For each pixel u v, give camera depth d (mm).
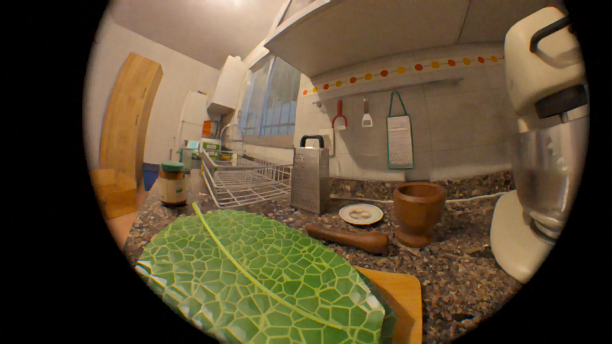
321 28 390
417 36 378
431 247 114
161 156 911
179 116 1320
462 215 163
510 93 127
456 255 74
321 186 317
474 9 186
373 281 73
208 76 1866
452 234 122
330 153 529
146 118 688
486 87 273
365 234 156
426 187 204
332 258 89
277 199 347
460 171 280
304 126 653
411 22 325
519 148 59
